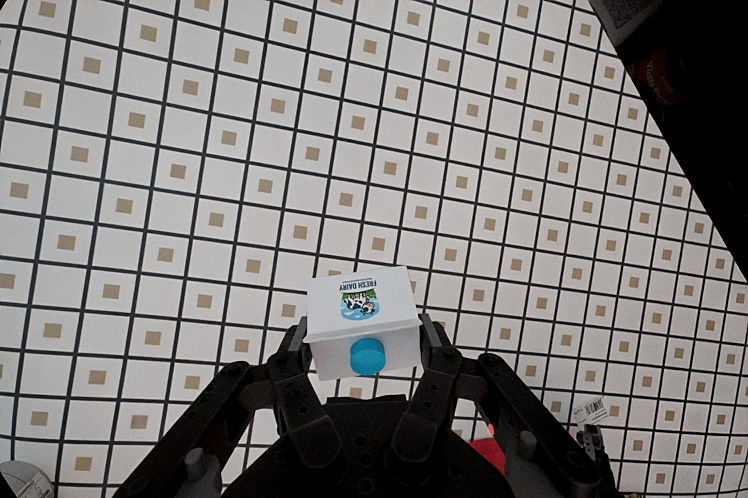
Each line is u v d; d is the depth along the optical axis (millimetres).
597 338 506
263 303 418
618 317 512
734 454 561
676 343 532
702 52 919
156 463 86
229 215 407
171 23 389
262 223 414
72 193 377
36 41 366
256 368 134
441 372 119
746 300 553
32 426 378
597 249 501
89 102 377
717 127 833
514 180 473
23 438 377
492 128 464
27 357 375
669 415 534
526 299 483
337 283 171
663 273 523
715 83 910
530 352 487
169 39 389
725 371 551
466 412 472
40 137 370
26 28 364
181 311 401
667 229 522
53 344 379
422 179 449
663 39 1132
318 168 424
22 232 370
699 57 932
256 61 406
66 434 385
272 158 414
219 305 409
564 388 499
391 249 445
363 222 437
